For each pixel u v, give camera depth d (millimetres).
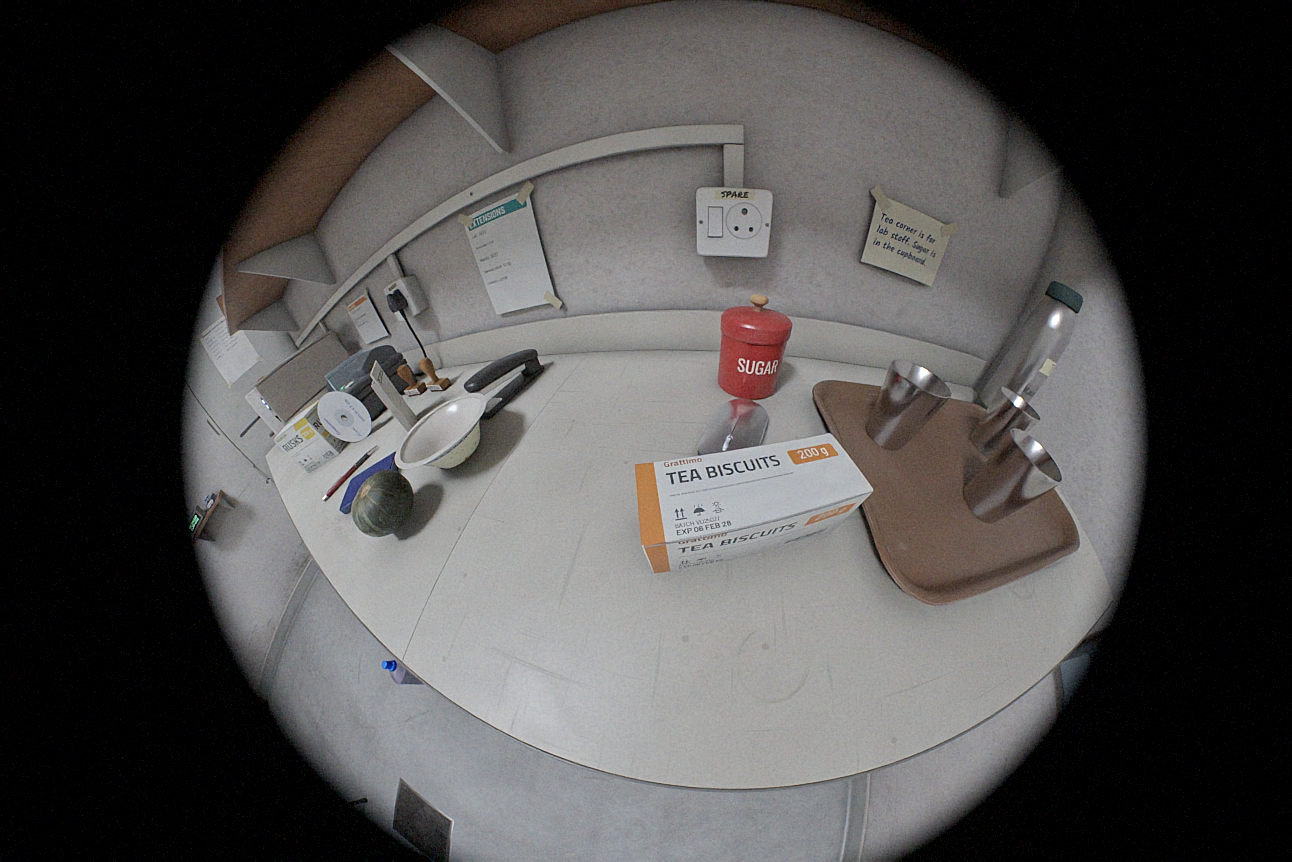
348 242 228
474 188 210
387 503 144
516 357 323
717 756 71
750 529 120
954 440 209
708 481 137
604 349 416
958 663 68
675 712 91
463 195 215
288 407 251
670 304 359
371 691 387
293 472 239
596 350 419
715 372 340
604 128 176
